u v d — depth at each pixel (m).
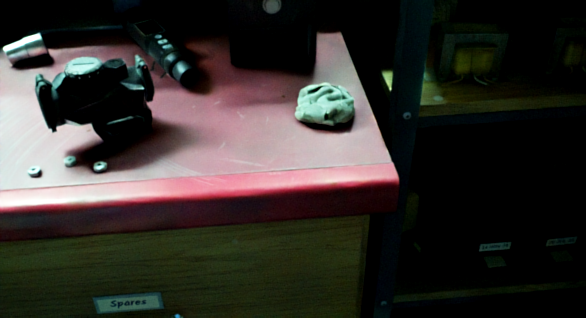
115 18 0.787
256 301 0.636
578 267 0.947
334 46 0.726
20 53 0.694
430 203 1.083
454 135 1.231
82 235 0.514
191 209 0.505
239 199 0.504
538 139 1.084
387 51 0.821
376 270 0.879
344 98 0.590
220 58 0.708
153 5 0.796
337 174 0.518
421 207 1.075
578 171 1.148
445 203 1.031
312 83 0.652
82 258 0.577
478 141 1.245
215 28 0.780
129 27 0.722
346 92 0.608
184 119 0.598
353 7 0.953
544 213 0.916
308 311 0.653
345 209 0.520
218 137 0.570
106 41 0.756
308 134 0.570
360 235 0.589
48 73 0.689
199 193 0.503
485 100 0.708
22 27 0.800
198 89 0.648
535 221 0.924
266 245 0.586
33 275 0.585
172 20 0.776
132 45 0.744
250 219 0.518
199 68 0.688
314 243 0.590
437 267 0.955
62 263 0.578
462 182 0.983
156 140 0.569
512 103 0.713
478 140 1.244
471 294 0.923
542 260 0.935
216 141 0.565
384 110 1.179
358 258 0.608
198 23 0.795
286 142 0.560
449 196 1.007
